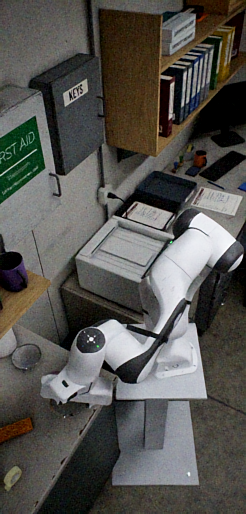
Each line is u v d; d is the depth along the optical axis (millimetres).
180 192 2585
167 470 2069
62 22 1469
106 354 992
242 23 2687
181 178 2603
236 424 2235
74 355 937
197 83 2149
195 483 2020
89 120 1664
